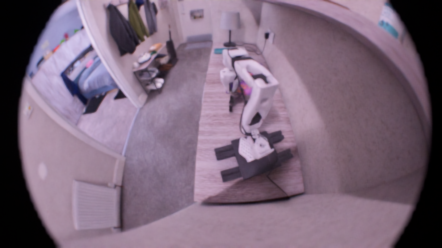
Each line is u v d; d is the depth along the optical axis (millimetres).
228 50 267
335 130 252
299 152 452
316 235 65
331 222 76
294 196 386
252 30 861
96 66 1706
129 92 1287
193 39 2798
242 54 263
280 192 364
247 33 895
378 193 54
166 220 150
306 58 350
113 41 725
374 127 115
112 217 627
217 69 706
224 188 378
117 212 779
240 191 373
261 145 362
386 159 72
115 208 729
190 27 2437
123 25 672
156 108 1588
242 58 259
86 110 1641
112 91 1873
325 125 298
